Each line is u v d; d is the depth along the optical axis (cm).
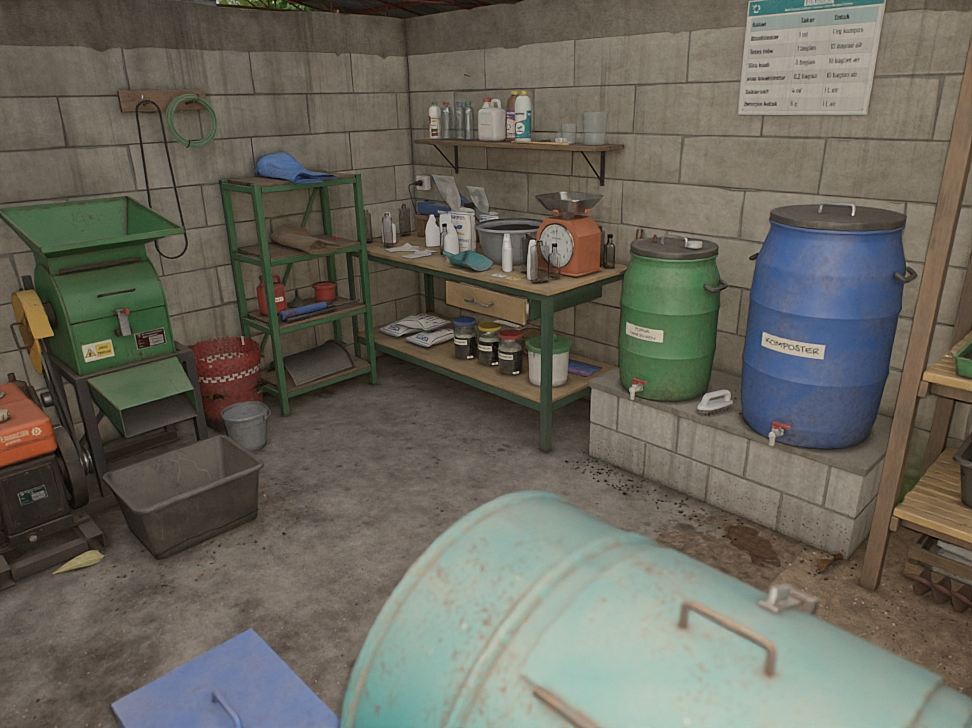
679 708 71.3
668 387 289.2
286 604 236.7
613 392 308.4
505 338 351.4
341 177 368.3
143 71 324.7
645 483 305.7
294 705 141.8
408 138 437.6
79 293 273.4
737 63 283.8
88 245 254.3
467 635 86.8
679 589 85.6
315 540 270.9
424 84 417.4
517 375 357.9
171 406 290.8
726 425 272.2
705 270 276.6
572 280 319.6
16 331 313.8
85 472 275.2
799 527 262.5
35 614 234.5
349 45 394.3
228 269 376.0
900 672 74.7
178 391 282.3
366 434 356.0
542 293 305.7
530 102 348.4
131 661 213.8
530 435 351.3
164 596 241.8
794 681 71.7
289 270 400.6
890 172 254.8
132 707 142.2
